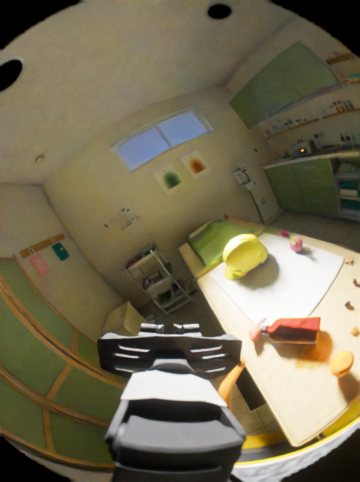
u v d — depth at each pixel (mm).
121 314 1274
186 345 115
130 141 1617
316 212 1328
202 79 1093
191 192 1844
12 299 367
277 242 724
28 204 1071
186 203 1873
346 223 890
